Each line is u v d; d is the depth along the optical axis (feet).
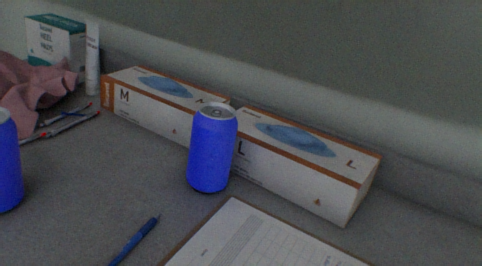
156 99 2.267
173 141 2.285
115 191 1.802
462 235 1.801
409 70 1.913
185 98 2.327
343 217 1.723
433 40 1.824
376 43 1.963
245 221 1.688
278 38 2.266
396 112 2.003
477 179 1.898
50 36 2.809
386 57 1.955
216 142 1.696
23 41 3.948
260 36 2.331
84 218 1.621
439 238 1.760
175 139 2.269
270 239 1.605
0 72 2.446
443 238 1.764
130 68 2.703
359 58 2.031
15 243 1.464
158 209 1.719
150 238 1.556
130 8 2.911
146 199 1.773
